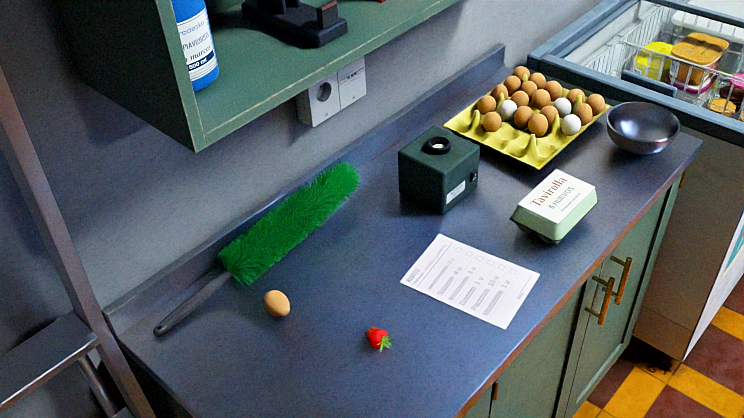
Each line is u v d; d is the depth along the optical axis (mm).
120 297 1193
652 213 1600
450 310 1216
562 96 1678
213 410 1087
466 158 1367
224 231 1306
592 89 1767
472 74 1728
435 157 1366
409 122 1607
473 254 1315
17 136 804
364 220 1401
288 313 1228
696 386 2052
